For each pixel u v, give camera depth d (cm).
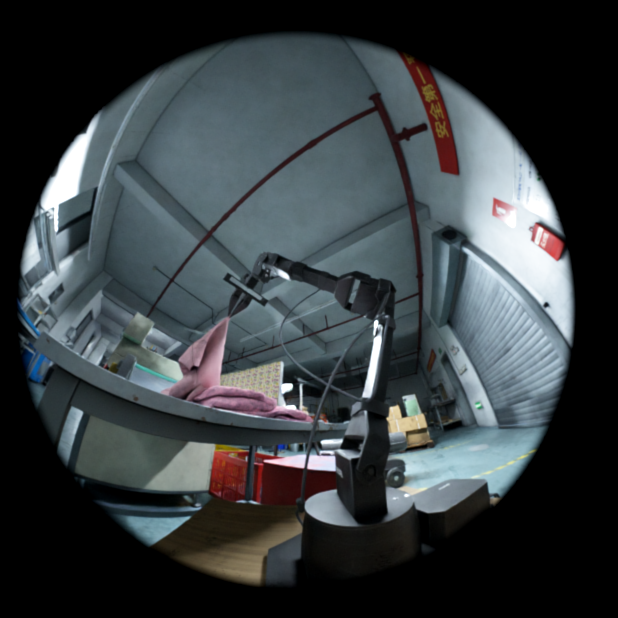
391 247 286.4
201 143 158.6
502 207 71.3
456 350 265.5
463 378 264.1
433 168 130.0
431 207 181.1
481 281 138.8
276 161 187.8
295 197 227.7
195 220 246.7
